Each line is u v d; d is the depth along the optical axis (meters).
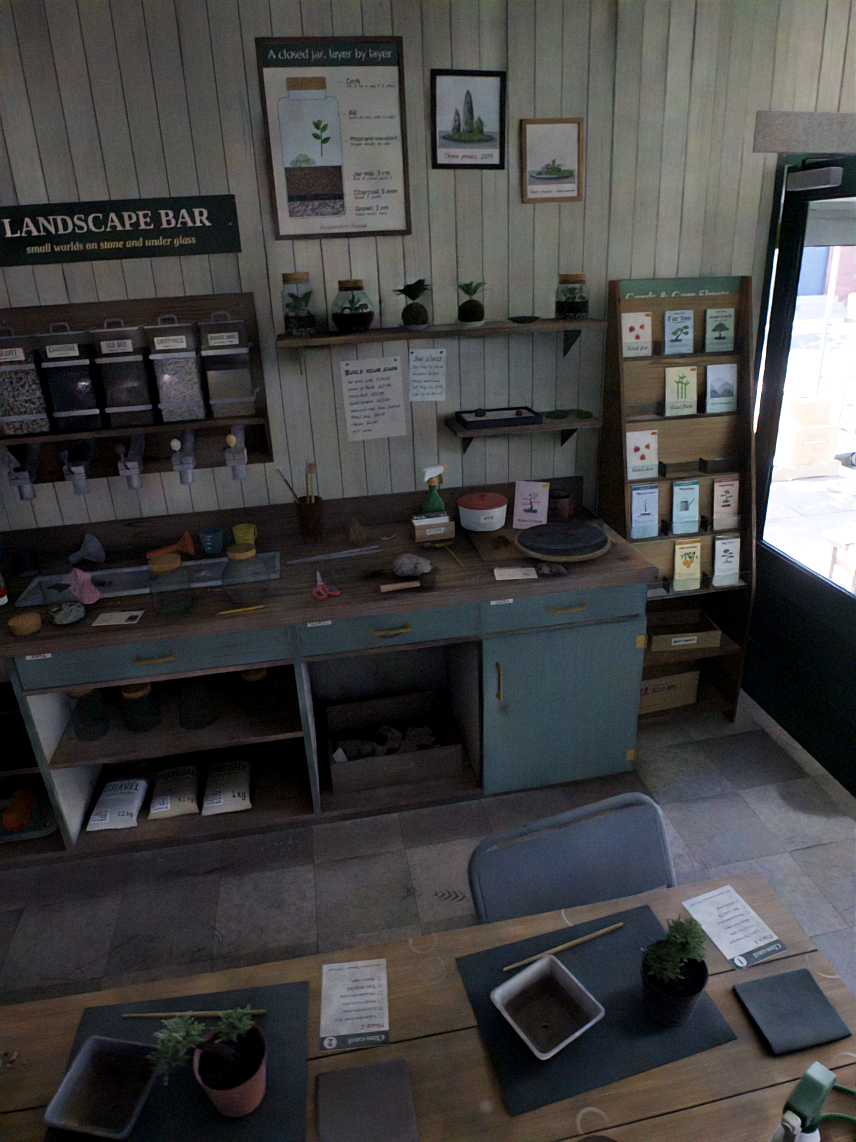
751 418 2.610
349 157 2.232
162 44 2.035
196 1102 0.988
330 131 2.194
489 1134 0.942
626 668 2.397
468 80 2.206
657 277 2.561
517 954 1.191
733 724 2.955
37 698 2.168
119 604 2.156
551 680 2.360
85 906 2.228
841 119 2.453
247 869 2.351
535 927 1.242
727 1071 1.001
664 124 2.365
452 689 2.882
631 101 2.319
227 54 2.073
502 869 1.361
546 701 2.389
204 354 2.203
